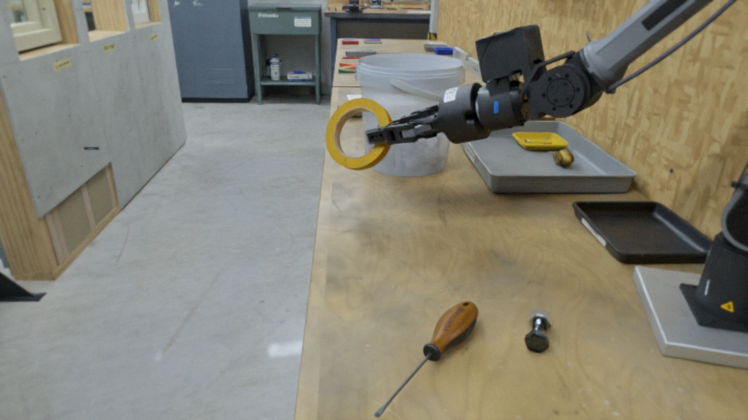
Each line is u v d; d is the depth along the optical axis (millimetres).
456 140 689
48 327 1939
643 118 925
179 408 1595
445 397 474
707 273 559
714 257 548
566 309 603
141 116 3139
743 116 692
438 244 742
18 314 2008
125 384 1682
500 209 857
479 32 2062
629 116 971
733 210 504
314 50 5511
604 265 697
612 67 550
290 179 3363
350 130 1267
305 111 5000
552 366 515
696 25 784
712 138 751
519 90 635
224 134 4251
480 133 670
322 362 513
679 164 825
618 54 541
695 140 787
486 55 629
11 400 1611
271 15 4840
